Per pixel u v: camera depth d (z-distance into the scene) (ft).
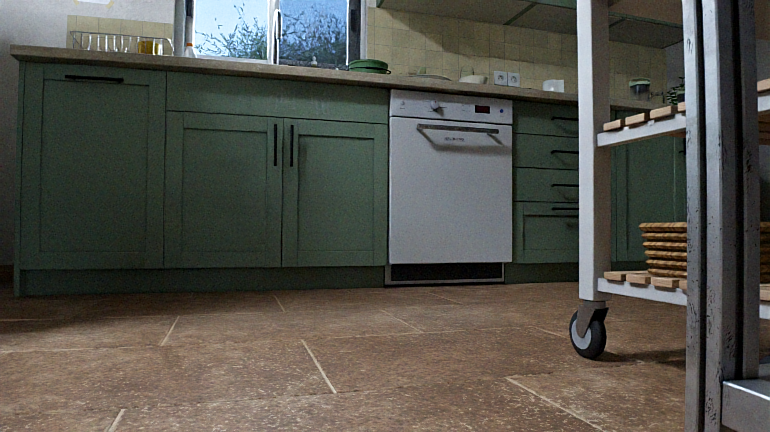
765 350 3.521
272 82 6.848
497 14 9.503
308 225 6.986
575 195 8.186
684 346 3.686
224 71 6.560
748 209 1.339
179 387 2.697
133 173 6.365
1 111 7.538
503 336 4.077
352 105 7.159
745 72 1.345
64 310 5.093
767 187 11.400
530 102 7.974
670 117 2.694
